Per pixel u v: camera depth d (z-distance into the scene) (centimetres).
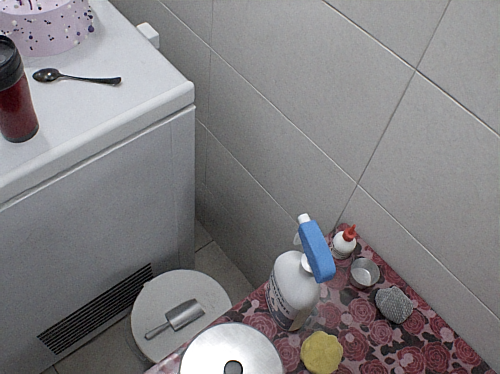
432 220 74.5
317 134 87.9
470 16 52.2
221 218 152.2
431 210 73.5
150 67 89.7
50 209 84.8
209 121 122.7
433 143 66.4
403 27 60.6
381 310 80.9
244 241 146.1
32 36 84.2
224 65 102.3
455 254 73.9
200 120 126.9
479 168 62.0
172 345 122.5
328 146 87.0
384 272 87.7
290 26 78.5
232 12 89.8
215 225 160.4
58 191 82.8
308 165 95.6
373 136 75.9
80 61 89.0
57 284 105.3
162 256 134.3
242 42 92.3
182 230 131.0
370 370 76.9
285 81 87.5
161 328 121.7
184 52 114.4
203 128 128.0
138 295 129.3
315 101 83.4
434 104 62.9
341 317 81.9
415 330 81.7
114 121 81.2
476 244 69.2
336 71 75.2
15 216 79.4
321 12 71.1
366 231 90.9
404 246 83.6
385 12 61.6
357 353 78.4
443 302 82.4
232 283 161.2
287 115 92.6
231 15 90.6
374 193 83.1
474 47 53.8
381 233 87.3
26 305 102.3
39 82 84.8
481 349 80.0
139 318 125.7
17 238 83.9
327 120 83.4
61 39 87.5
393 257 88.0
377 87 69.8
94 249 105.7
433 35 57.7
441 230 73.9
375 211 85.4
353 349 78.7
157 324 125.3
